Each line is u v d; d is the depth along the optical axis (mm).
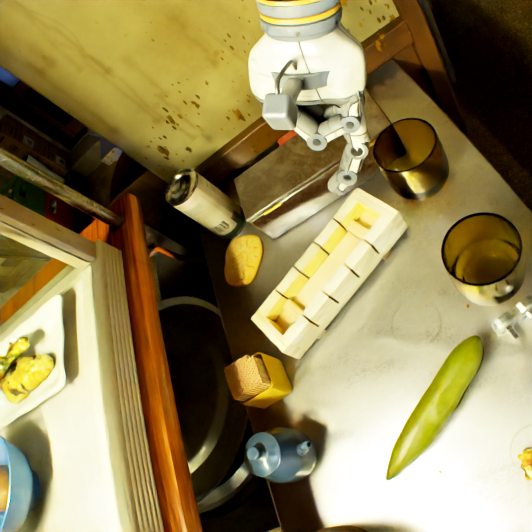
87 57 531
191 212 636
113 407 398
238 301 651
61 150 3190
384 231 503
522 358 410
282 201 591
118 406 403
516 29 1612
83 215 3049
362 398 492
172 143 681
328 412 509
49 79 537
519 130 1468
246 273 654
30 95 2922
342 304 535
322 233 547
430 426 410
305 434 492
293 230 642
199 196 620
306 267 545
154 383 434
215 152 718
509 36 1621
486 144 1527
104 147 1464
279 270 629
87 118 602
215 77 610
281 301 553
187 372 898
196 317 973
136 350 468
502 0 1700
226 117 670
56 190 503
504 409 403
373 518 433
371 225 538
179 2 509
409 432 419
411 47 648
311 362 547
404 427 428
